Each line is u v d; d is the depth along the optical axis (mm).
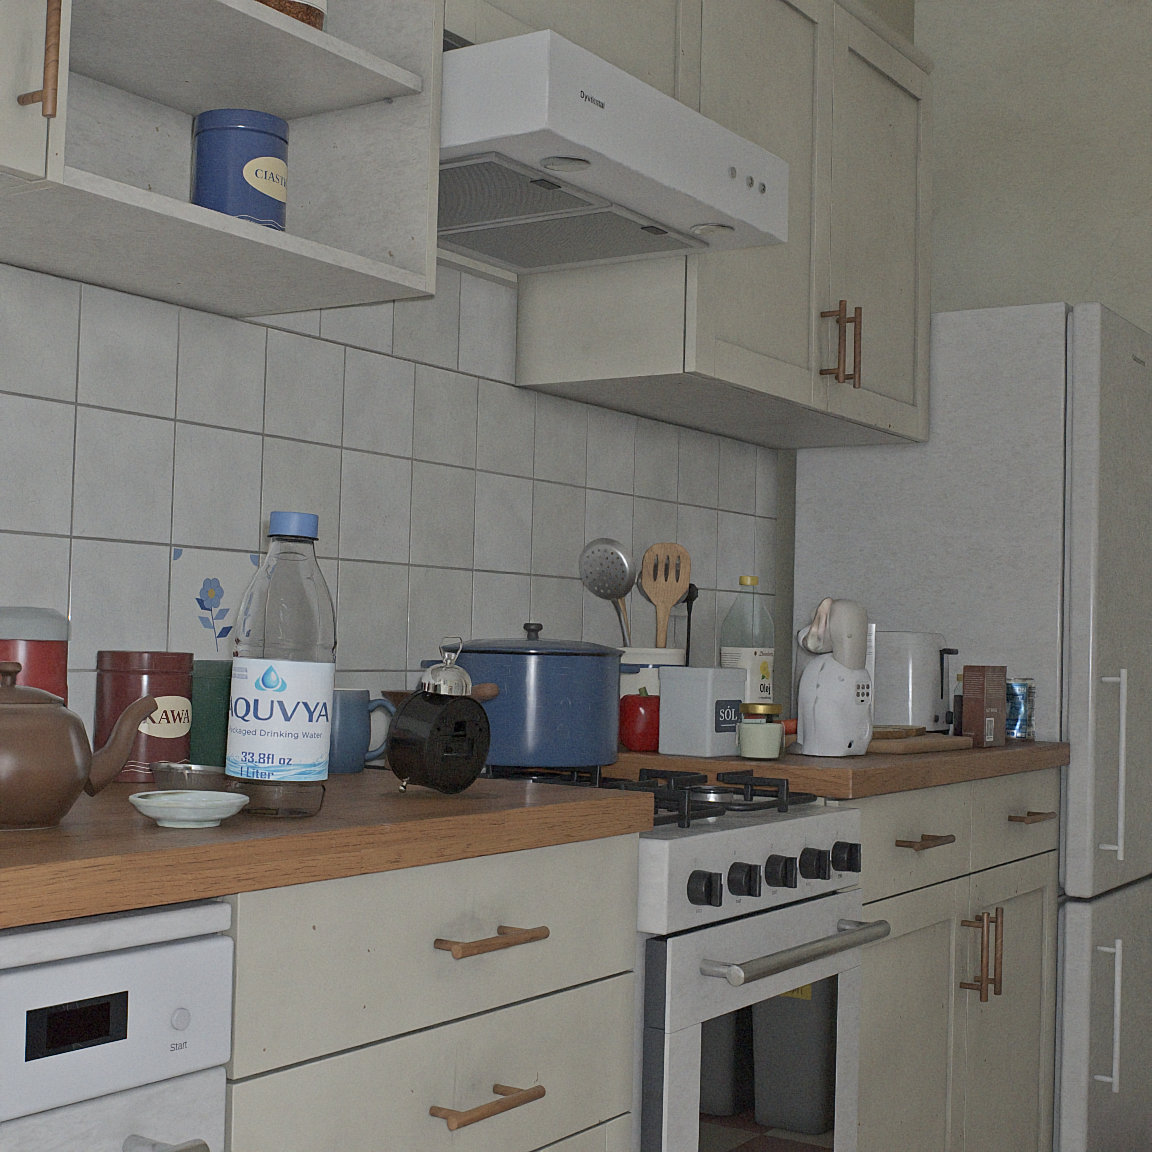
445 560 2443
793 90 2702
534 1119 1628
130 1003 1197
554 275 2561
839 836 2131
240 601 2097
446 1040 1512
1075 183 3714
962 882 2589
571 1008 1682
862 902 2274
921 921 2451
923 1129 2483
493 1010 1579
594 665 2232
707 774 2322
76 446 1883
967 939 2608
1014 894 2792
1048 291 3738
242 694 1421
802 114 2729
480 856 1527
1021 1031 2849
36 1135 1132
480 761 1723
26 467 1825
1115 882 3086
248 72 1861
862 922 2099
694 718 2369
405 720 1677
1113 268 3659
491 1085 1569
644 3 2315
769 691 2674
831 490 3276
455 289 2463
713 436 3113
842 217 2838
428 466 2410
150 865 1197
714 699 2362
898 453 3201
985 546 3097
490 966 1568
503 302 2562
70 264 1802
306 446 2198
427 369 2409
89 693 1899
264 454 2133
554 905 1657
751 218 2246
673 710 2393
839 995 2119
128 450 1946
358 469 2284
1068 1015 2971
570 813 1648
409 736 1667
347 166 1977
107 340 1919
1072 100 3726
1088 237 3693
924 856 2459
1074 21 3730
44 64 1414
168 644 1999
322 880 1351
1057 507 3025
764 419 2901
